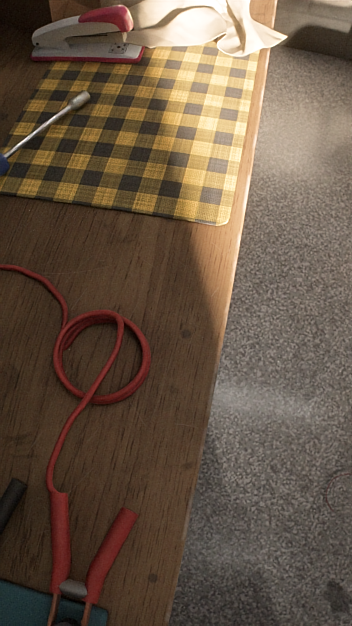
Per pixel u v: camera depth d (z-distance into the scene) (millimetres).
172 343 389
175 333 393
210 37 539
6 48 563
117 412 364
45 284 405
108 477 342
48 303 402
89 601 279
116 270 416
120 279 413
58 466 345
